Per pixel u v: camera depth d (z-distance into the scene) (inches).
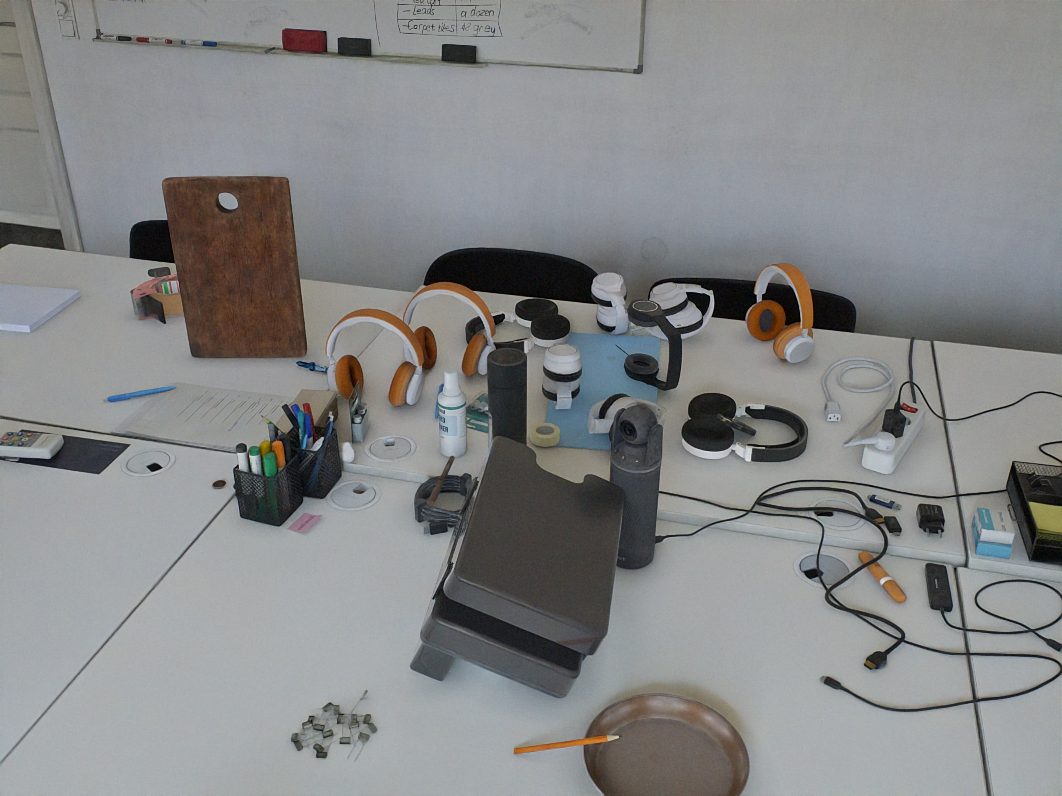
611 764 52.28
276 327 89.93
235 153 154.59
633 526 64.18
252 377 88.57
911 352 90.18
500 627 55.43
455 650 55.16
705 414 78.30
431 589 64.20
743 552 67.49
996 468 74.43
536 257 102.27
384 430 79.21
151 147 158.23
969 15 119.11
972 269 132.18
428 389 84.77
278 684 57.24
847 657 59.22
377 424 79.97
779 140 131.53
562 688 55.50
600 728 53.76
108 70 154.15
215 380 88.08
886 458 73.63
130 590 64.12
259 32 143.76
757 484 73.12
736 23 126.55
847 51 124.49
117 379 88.17
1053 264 129.12
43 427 80.76
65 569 65.85
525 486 59.42
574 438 78.03
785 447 75.28
